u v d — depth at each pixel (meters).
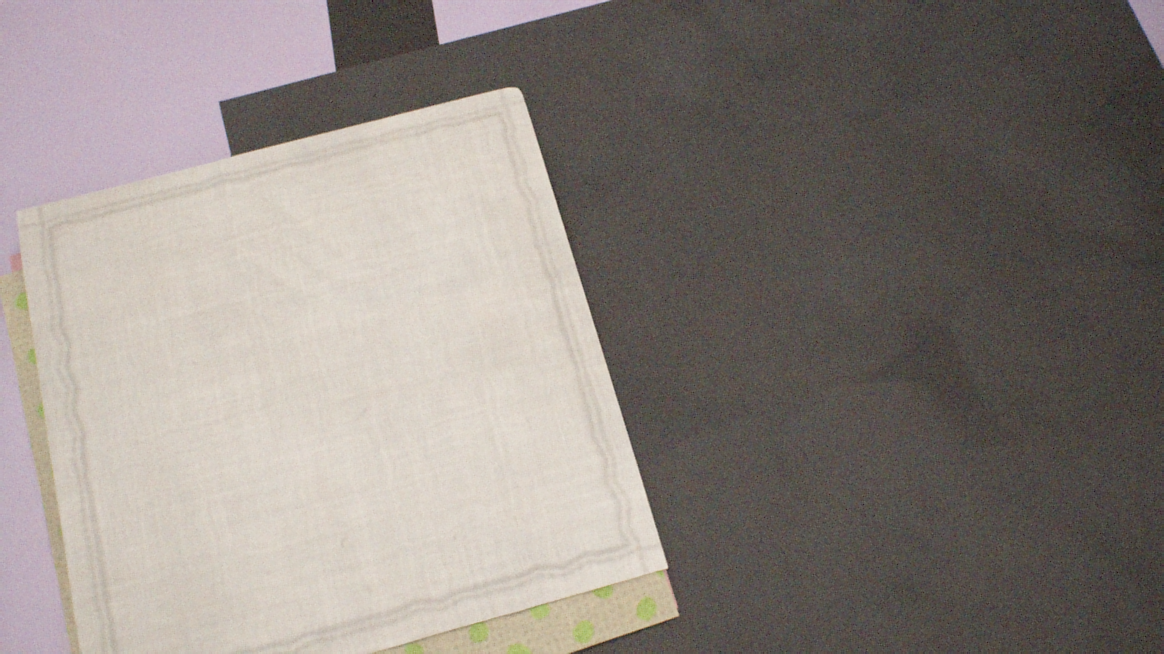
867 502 0.406
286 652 0.389
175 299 0.428
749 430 0.415
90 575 0.397
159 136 0.452
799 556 0.401
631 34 0.465
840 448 0.412
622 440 0.410
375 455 0.409
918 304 0.429
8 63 0.463
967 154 0.448
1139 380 0.420
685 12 0.468
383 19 0.468
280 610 0.393
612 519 0.401
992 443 0.413
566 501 0.403
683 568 0.399
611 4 0.470
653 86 0.458
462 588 0.394
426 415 0.413
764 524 0.404
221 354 0.421
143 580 0.396
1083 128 0.451
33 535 0.404
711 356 0.423
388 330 0.423
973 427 0.415
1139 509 0.405
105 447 0.411
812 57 0.462
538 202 0.439
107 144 0.451
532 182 0.441
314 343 0.422
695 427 0.415
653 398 0.418
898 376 0.421
